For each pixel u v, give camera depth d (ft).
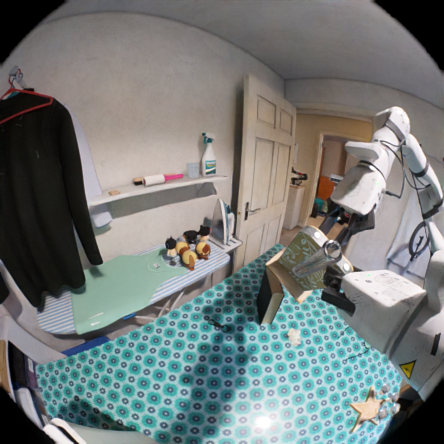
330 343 1.462
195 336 1.721
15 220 0.852
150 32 1.400
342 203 0.870
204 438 0.578
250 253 5.199
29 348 0.979
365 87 2.425
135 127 2.264
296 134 9.298
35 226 1.072
